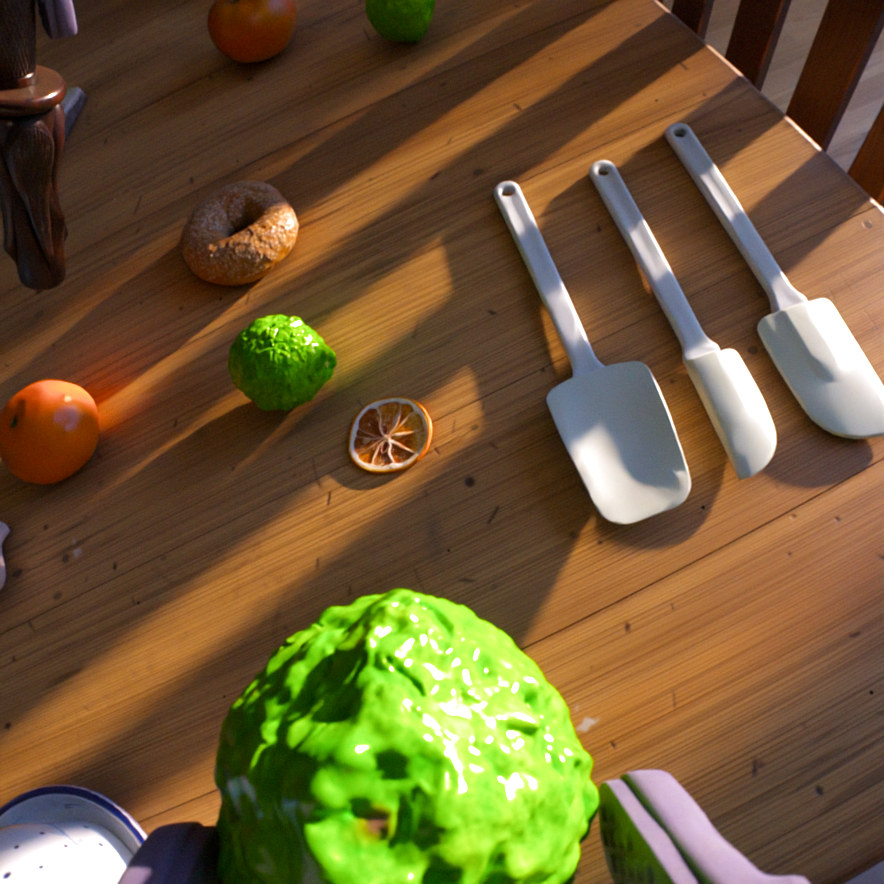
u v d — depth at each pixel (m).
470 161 0.488
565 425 0.370
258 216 0.477
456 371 0.417
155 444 0.438
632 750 0.313
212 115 0.571
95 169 0.574
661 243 0.428
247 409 0.435
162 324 0.480
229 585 0.387
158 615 0.387
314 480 0.406
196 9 0.656
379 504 0.391
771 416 0.368
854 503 0.340
